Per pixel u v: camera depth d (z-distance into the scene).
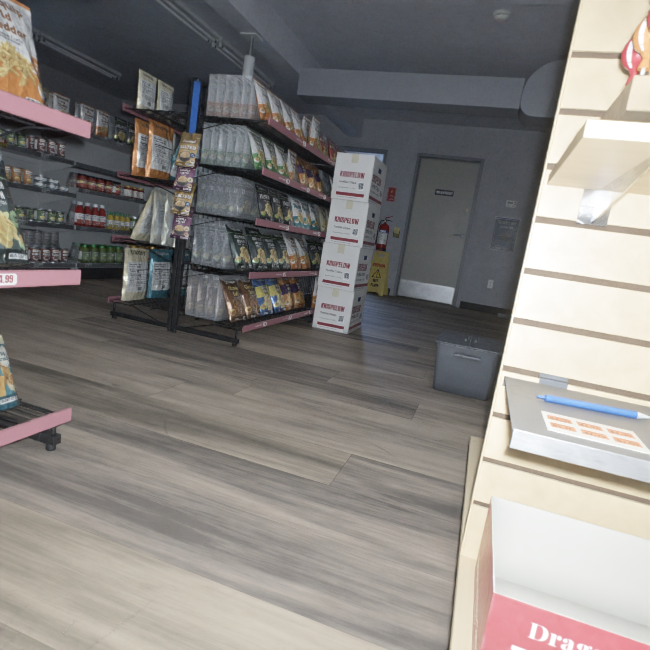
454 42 4.178
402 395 2.221
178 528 1.017
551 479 0.760
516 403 0.614
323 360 2.647
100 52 5.923
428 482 1.400
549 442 0.494
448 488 1.382
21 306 2.823
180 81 6.637
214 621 0.793
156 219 2.772
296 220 3.207
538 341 0.740
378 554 1.034
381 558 1.022
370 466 1.446
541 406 0.617
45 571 0.844
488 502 0.791
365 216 3.402
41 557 0.875
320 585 0.914
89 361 2.017
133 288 2.914
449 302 7.103
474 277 6.857
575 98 0.689
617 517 0.734
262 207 2.731
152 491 1.139
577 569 0.730
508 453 0.773
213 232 2.722
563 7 3.380
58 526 0.966
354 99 4.665
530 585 0.754
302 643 0.777
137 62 6.092
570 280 0.728
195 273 2.773
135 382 1.852
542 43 3.952
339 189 3.431
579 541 0.725
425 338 3.879
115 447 1.322
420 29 4.036
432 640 0.823
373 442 1.629
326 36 4.458
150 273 3.085
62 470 1.169
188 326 2.977
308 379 2.244
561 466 0.750
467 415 2.075
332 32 4.353
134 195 4.558
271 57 4.434
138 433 1.427
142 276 2.971
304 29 4.381
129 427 1.458
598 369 0.719
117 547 0.932
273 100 2.662
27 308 2.796
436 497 1.319
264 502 1.165
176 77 6.479
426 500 1.295
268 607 0.840
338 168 3.417
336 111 5.939
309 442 1.550
